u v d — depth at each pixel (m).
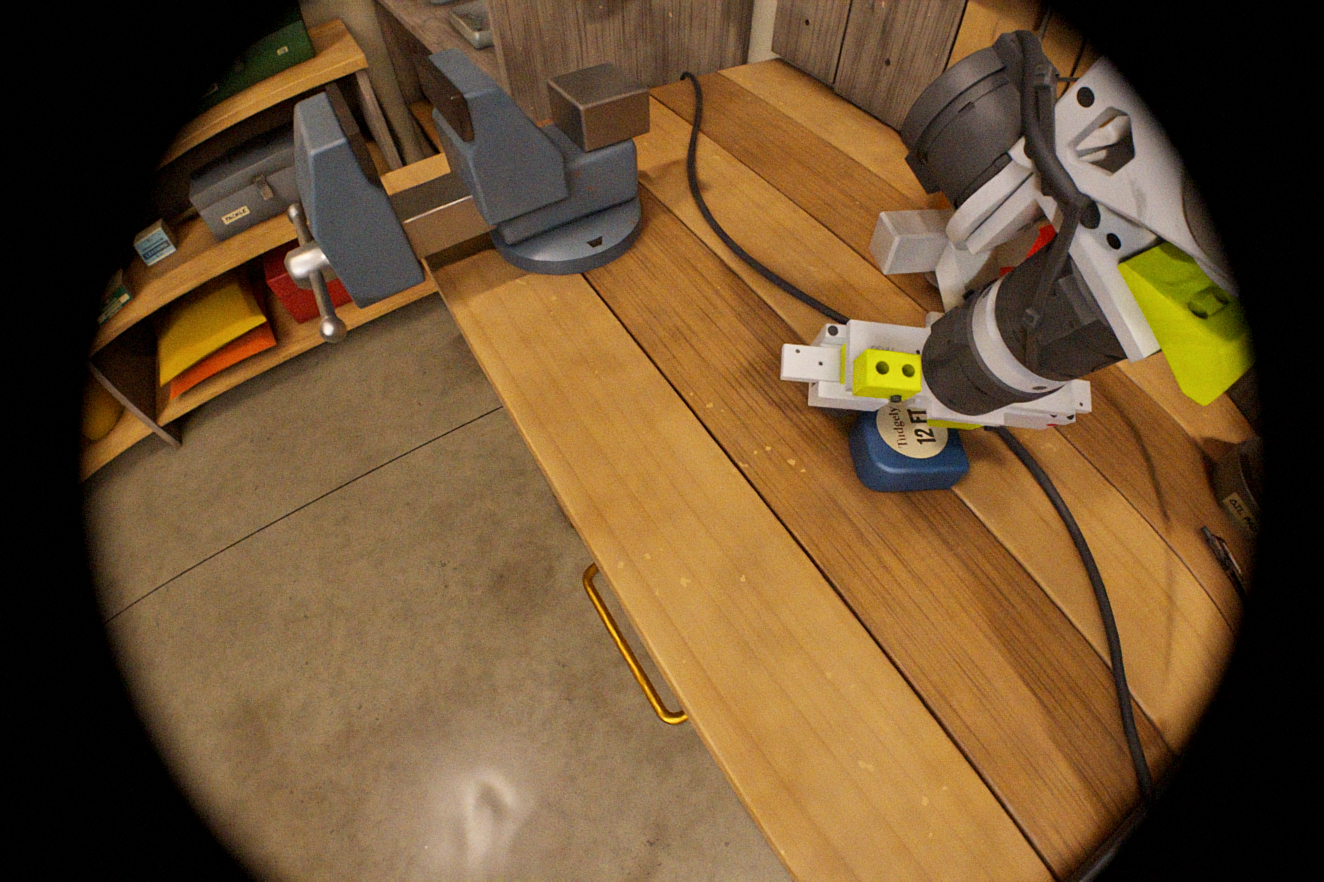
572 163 0.415
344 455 1.404
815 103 0.640
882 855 0.251
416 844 0.952
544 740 1.063
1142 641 0.304
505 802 1.000
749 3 0.694
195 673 1.093
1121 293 0.156
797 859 0.251
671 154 0.568
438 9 0.963
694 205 0.519
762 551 0.337
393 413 1.475
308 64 0.992
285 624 1.167
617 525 0.345
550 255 0.451
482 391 1.515
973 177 0.189
